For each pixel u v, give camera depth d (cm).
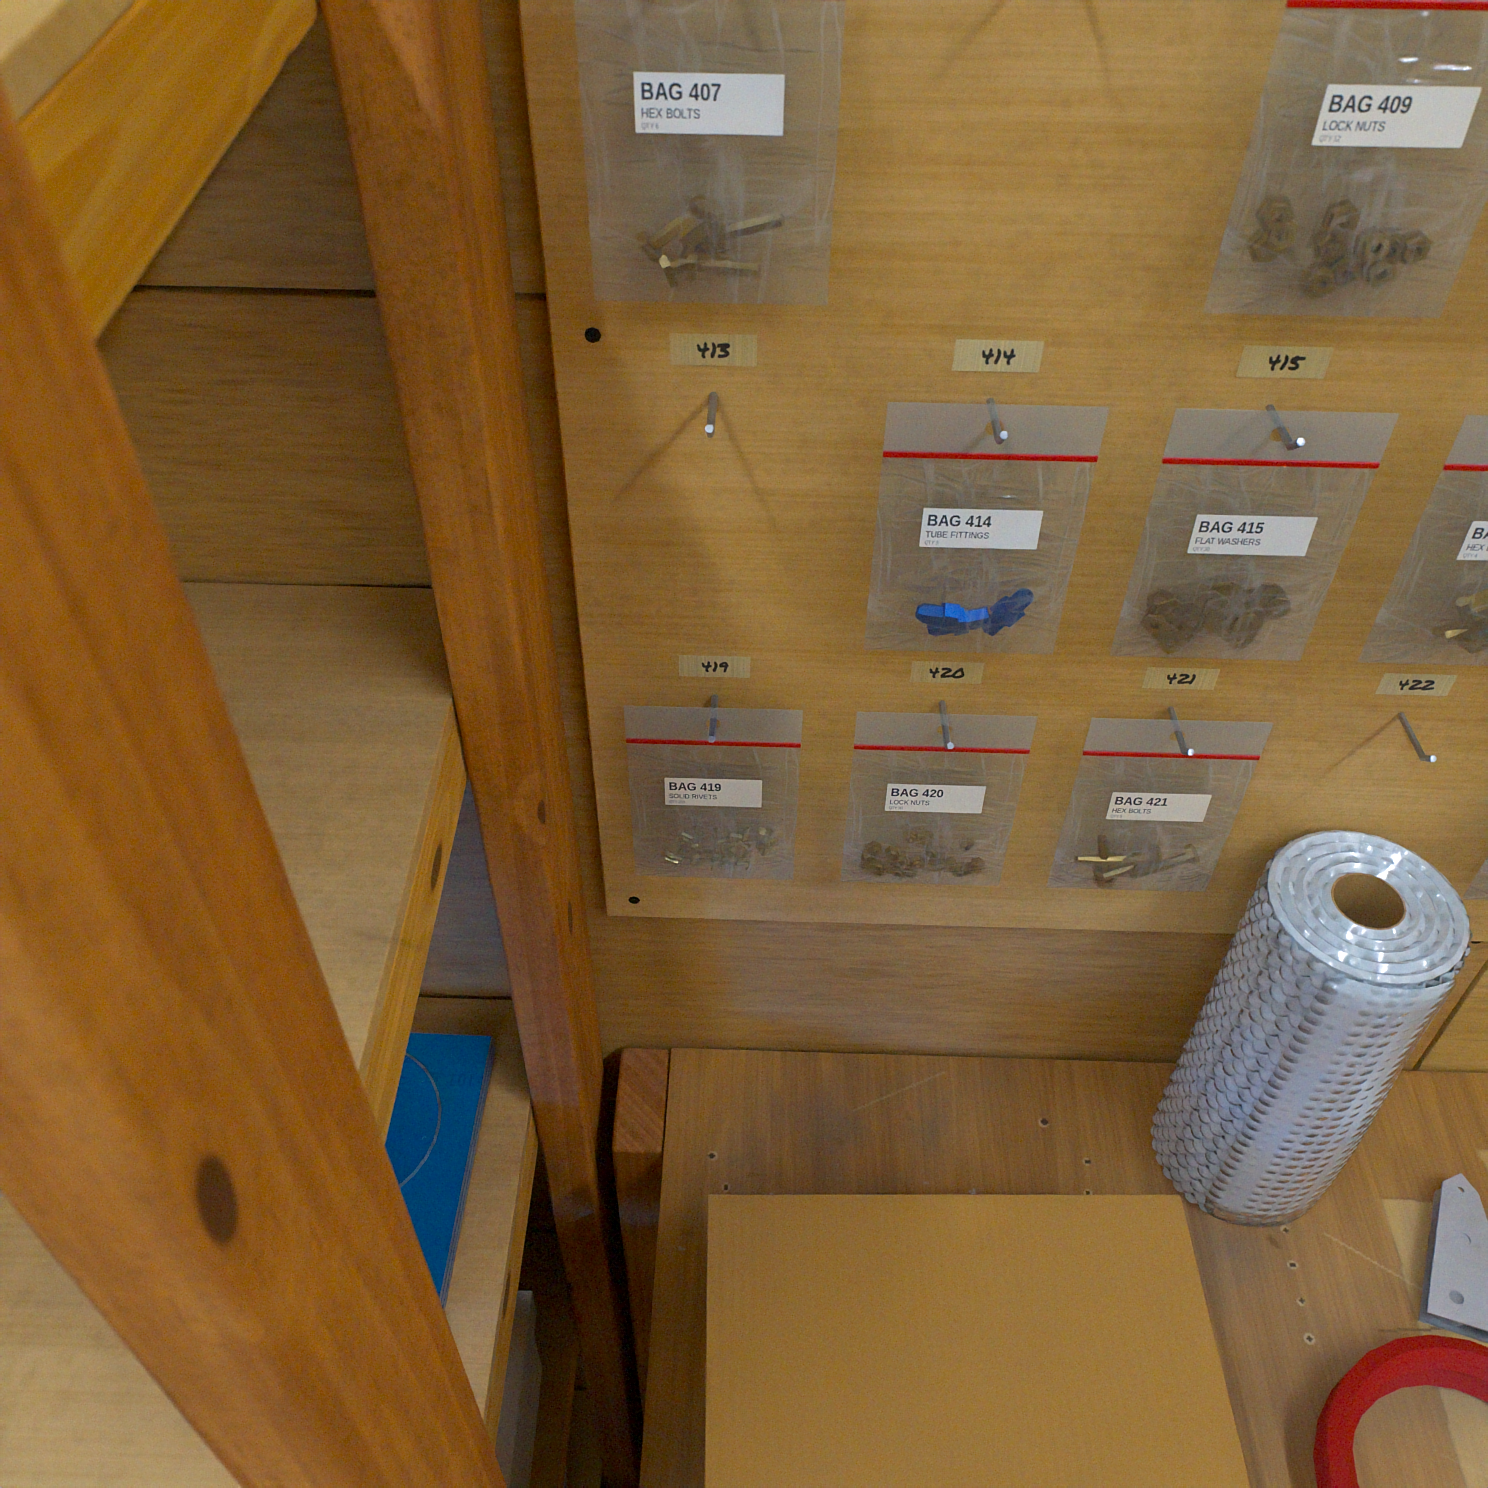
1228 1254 97.0
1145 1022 104.5
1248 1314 94.1
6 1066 24.4
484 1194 93.4
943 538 67.3
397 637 72.6
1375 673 76.4
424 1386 50.5
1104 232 58.9
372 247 52.1
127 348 66.0
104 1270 30.6
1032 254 59.7
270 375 66.8
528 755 71.9
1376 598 72.7
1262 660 76.0
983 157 56.8
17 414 21.3
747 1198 87.5
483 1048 99.3
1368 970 78.0
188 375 67.0
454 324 54.3
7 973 22.3
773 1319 82.2
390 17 46.2
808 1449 77.2
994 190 57.7
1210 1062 91.2
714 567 72.6
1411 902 81.2
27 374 21.5
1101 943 97.5
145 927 26.3
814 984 102.3
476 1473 61.1
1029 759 82.3
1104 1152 102.3
